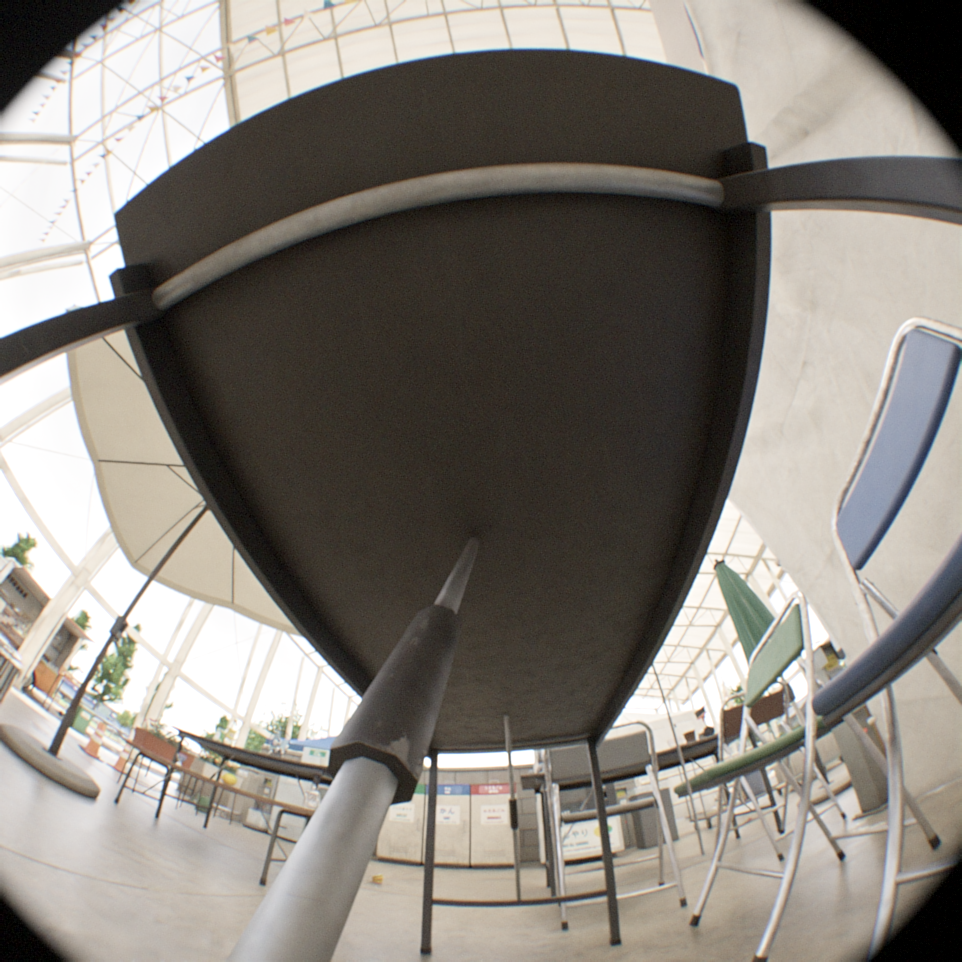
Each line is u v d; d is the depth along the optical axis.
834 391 0.694
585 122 0.142
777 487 1.074
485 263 0.218
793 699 1.477
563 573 0.417
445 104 0.138
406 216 0.195
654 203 0.176
